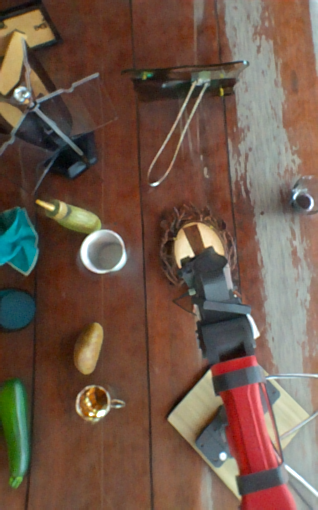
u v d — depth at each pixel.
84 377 0.972
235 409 0.580
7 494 0.931
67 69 1.121
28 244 1.014
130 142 1.082
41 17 1.027
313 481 0.931
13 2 1.158
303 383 0.968
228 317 0.674
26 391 0.968
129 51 1.131
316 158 1.072
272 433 0.937
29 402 0.964
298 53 1.128
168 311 1.000
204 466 0.937
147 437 0.948
